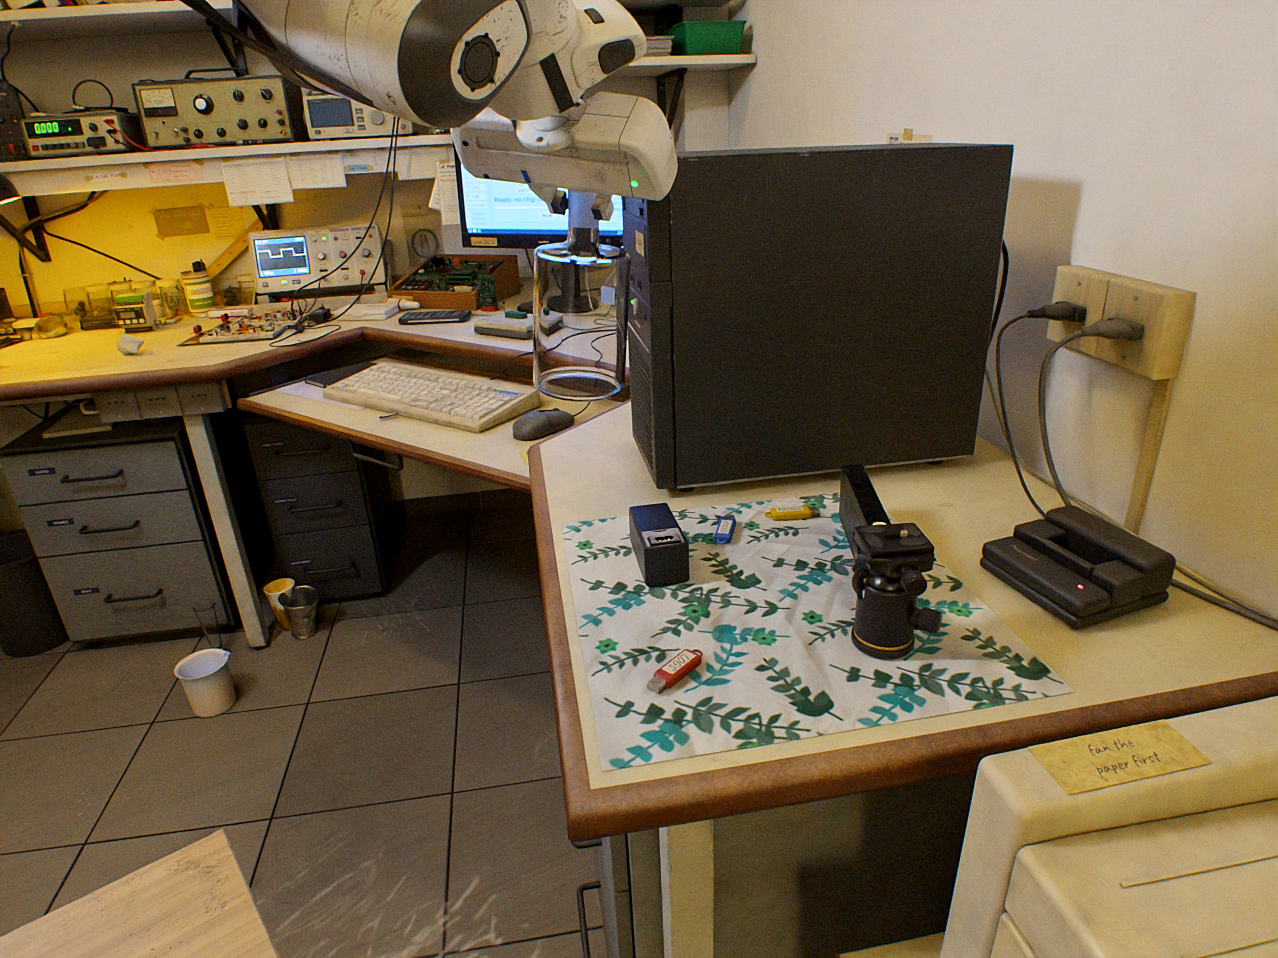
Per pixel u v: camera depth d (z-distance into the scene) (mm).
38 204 2066
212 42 1994
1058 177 898
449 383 1588
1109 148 815
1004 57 967
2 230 2074
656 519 778
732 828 718
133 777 1561
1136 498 824
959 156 819
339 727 1684
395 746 1626
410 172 1880
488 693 1773
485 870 1339
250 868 1354
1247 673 593
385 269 2124
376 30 468
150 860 1373
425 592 2179
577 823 504
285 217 2190
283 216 2188
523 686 1792
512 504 2651
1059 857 392
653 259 808
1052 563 698
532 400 1511
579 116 649
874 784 536
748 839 727
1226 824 412
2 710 1762
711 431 896
